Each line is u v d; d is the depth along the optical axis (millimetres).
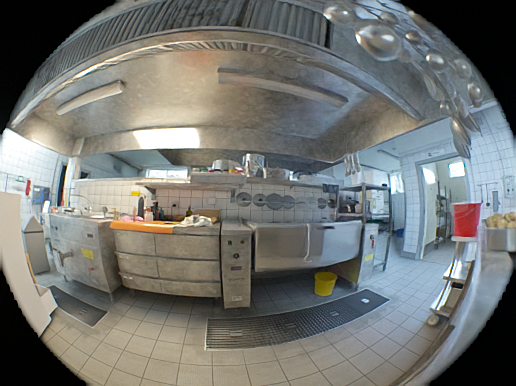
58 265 585
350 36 354
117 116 1259
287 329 871
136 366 240
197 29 308
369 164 4859
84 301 561
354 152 1807
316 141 2316
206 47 596
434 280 915
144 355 366
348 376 268
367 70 512
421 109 662
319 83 1040
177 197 1787
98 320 468
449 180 2470
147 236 1071
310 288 1583
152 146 1731
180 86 1063
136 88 902
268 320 1072
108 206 1540
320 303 1220
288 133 2187
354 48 418
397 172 4856
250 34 386
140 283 1008
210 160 3276
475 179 669
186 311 1024
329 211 2233
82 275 696
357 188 1918
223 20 293
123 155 4037
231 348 707
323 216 2203
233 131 2029
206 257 1181
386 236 1751
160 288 1051
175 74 877
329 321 922
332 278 1511
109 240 956
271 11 274
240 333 904
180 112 1534
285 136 2196
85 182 1430
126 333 495
